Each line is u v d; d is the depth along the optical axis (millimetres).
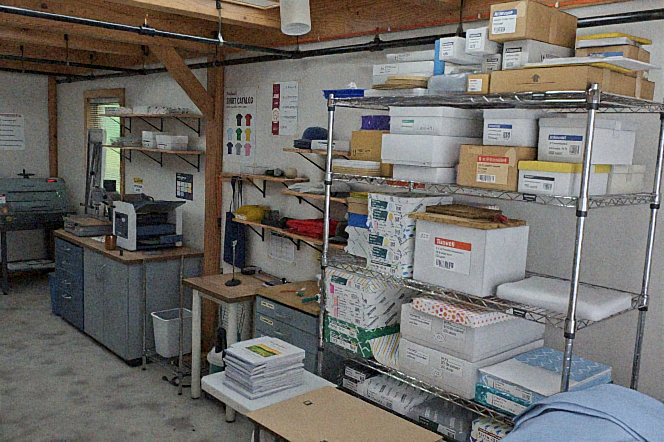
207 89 4826
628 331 2591
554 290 2144
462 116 2367
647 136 2490
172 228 5186
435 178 2318
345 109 3785
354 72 3709
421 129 2360
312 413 2421
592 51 2177
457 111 2342
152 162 5751
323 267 2820
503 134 2134
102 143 6491
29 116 7404
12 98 7256
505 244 2260
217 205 4878
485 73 2253
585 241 2706
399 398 2560
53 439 3656
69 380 4519
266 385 2636
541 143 2090
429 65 2613
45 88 7482
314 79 3983
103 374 4657
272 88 4320
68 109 7284
